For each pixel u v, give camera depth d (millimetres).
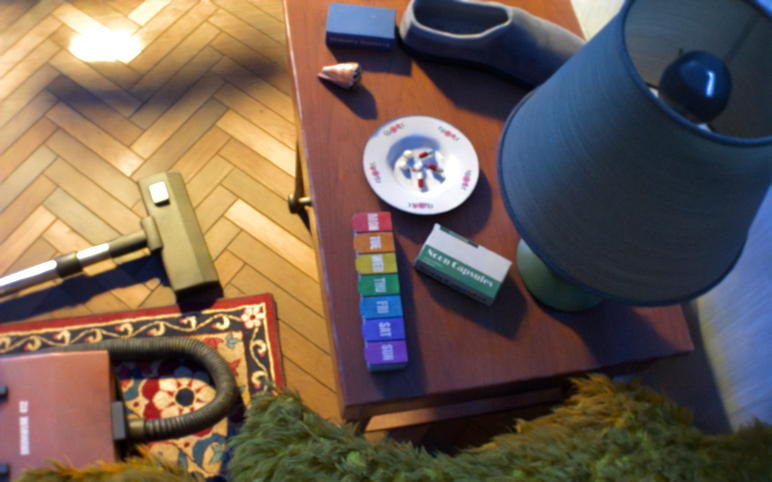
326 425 753
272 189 1606
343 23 1028
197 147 1633
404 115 1006
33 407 1144
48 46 1713
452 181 953
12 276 1420
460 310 898
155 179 1543
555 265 700
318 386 1440
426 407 964
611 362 887
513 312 903
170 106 1671
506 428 1437
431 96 1024
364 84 1022
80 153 1601
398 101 1015
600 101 595
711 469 684
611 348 895
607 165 607
